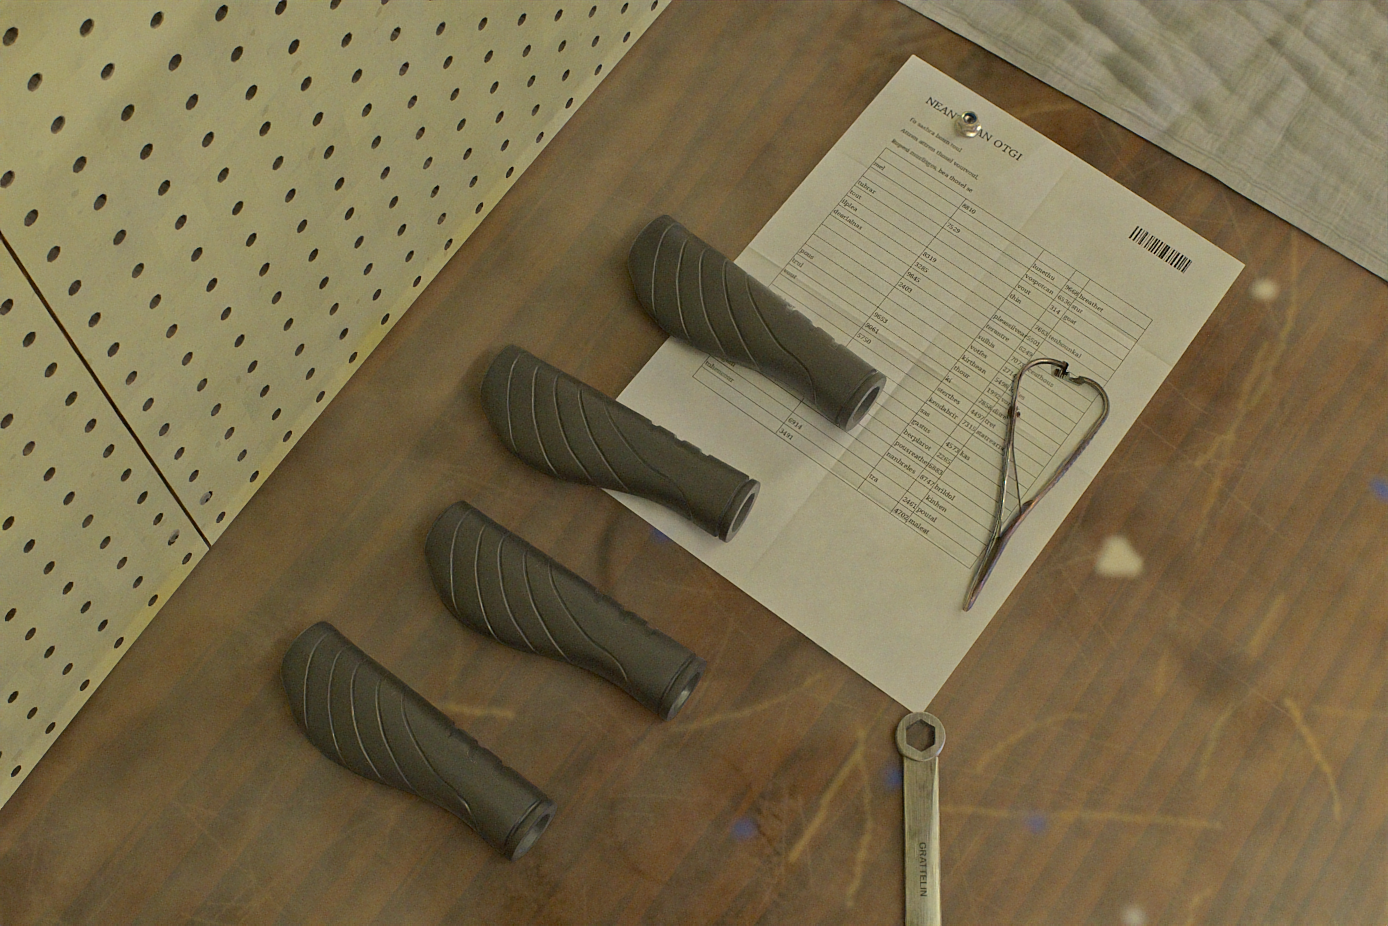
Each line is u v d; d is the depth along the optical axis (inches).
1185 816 33.37
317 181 31.15
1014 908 32.76
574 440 34.87
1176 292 37.39
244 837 33.25
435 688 34.33
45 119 23.84
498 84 35.05
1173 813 33.39
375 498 35.76
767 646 34.63
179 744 33.91
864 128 38.85
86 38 23.65
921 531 35.44
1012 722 34.06
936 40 39.75
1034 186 38.32
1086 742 33.91
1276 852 33.09
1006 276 37.52
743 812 33.45
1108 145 38.75
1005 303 37.28
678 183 38.39
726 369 36.73
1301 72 39.44
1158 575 35.13
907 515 35.57
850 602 34.91
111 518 31.25
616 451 34.72
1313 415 36.39
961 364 36.77
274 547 35.38
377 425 36.34
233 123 27.90
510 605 33.71
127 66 24.77
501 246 37.83
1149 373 36.70
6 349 25.91
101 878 32.94
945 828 33.32
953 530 35.45
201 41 25.97
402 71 31.69
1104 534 35.45
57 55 23.32
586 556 35.31
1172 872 32.98
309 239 32.03
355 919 32.70
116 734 33.97
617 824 33.37
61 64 23.49
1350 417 36.38
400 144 33.00
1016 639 34.67
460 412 36.44
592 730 34.03
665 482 34.57
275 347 33.13
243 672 34.44
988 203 38.16
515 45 34.74
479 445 36.17
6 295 25.21
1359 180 38.43
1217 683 34.32
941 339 36.98
